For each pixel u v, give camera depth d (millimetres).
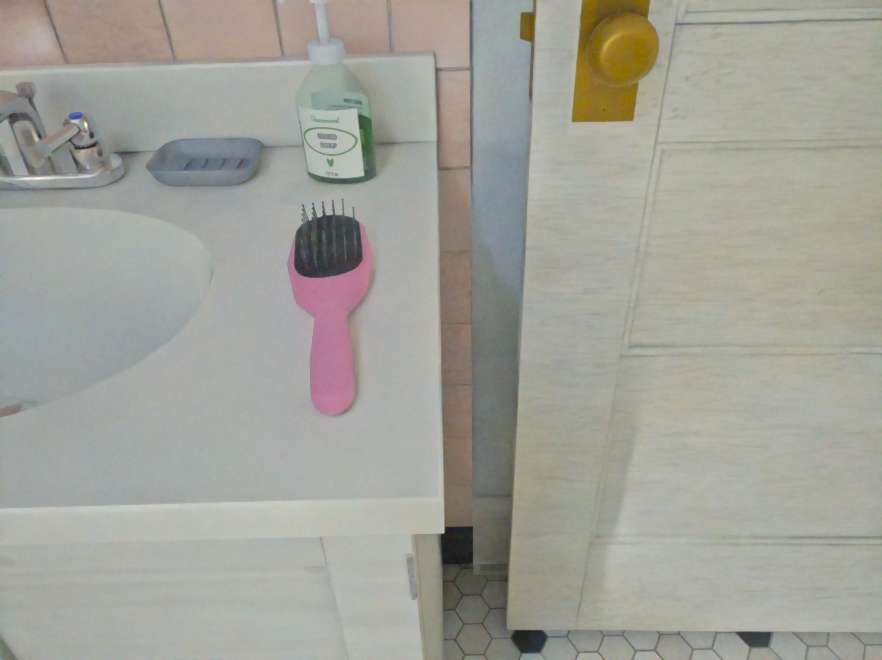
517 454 897
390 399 451
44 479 409
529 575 1065
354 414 442
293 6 688
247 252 595
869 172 659
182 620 517
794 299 750
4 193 695
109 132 745
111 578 483
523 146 788
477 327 948
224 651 546
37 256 693
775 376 805
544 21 573
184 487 401
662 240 710
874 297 746
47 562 457
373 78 712
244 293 548
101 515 394
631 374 808
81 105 727
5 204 677
